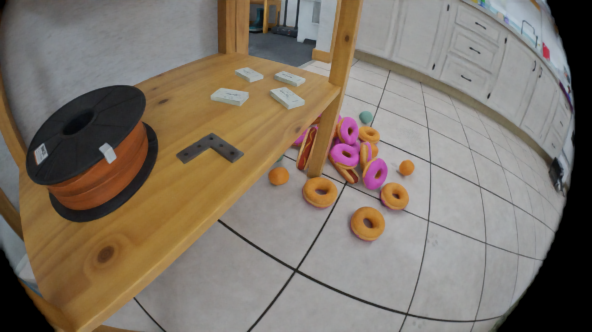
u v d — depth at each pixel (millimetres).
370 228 456
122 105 205
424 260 385
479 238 388
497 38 837
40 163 109
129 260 124
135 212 166
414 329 226
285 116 324
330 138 530
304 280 379
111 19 300
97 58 311
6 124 107
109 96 222
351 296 340
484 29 897
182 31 482
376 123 922
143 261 128
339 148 659
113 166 163
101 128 167
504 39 788
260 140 274
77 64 272
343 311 310
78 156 131
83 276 90
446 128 950
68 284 72
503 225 388
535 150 822
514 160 717
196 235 168
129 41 365
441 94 1405
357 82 1322
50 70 214
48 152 124
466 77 1203
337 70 426
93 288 86
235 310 310
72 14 211
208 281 358
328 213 533
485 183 592
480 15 863
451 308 232
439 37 1212
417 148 785
